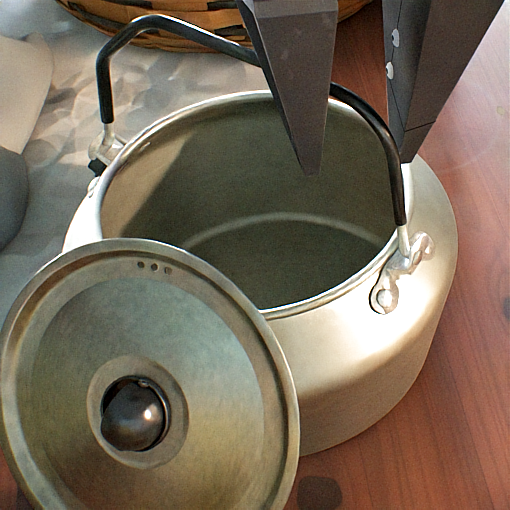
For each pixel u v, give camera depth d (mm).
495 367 528
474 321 548
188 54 706
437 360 533
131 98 679
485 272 569
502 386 521
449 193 610
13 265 589
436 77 408
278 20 367
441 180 617
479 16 386
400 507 481
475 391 520
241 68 694
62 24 735
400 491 486
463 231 590
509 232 588
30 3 753
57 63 707
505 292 560
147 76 693
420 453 498
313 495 487
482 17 387
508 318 548
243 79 686
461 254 579
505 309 552
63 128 663
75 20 738
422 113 423
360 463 496
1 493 497
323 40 379
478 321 548
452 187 613
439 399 517
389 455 498
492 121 649
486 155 629
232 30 678
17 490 497
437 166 625
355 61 694
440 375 527
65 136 658
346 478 492
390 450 500
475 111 656
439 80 410
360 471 494
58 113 673
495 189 610
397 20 420
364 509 481
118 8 683
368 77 683
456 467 493
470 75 679
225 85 683
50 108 676
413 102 417
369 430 508
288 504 484
